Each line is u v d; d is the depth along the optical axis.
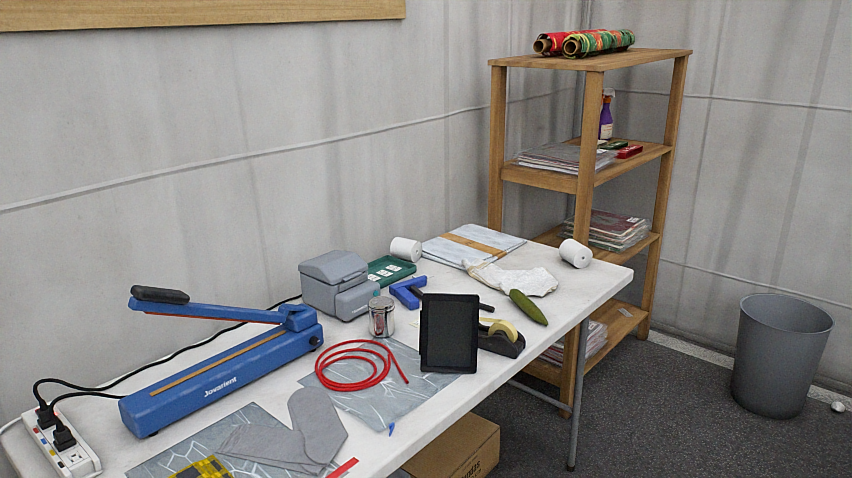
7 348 1.208
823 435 2.126
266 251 1.648
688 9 2.361
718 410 2.266
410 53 1.890
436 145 2.098
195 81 1.381
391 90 1.863
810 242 2.303
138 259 1.376
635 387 2.410
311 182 1.706
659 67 2.501
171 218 1.415
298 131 1.630
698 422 2.202
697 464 2.002
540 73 2.502
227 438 1.082
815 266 2.316
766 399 2.193
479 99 2.222
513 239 1.947
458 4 2.009
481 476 1.937
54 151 1.188
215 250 1.527
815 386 2.396
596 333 2.384
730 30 2.283
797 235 2.327
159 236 1.402
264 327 1.466
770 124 2.280
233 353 1.244
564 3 2.515
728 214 2.485
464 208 2.317
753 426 2.177
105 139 1.258
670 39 2.439
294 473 1.001
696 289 2.673
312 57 1.606
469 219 2.361
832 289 2.299
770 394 2.178
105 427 1.121
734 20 2.264
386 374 1.260
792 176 2.279
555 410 2.281
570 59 1.949
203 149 1.436
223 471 1.005
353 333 1.432
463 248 1.881
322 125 1.686
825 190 2.218
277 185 1.622
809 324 2.251
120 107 1.267
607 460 2.026
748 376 2.220
